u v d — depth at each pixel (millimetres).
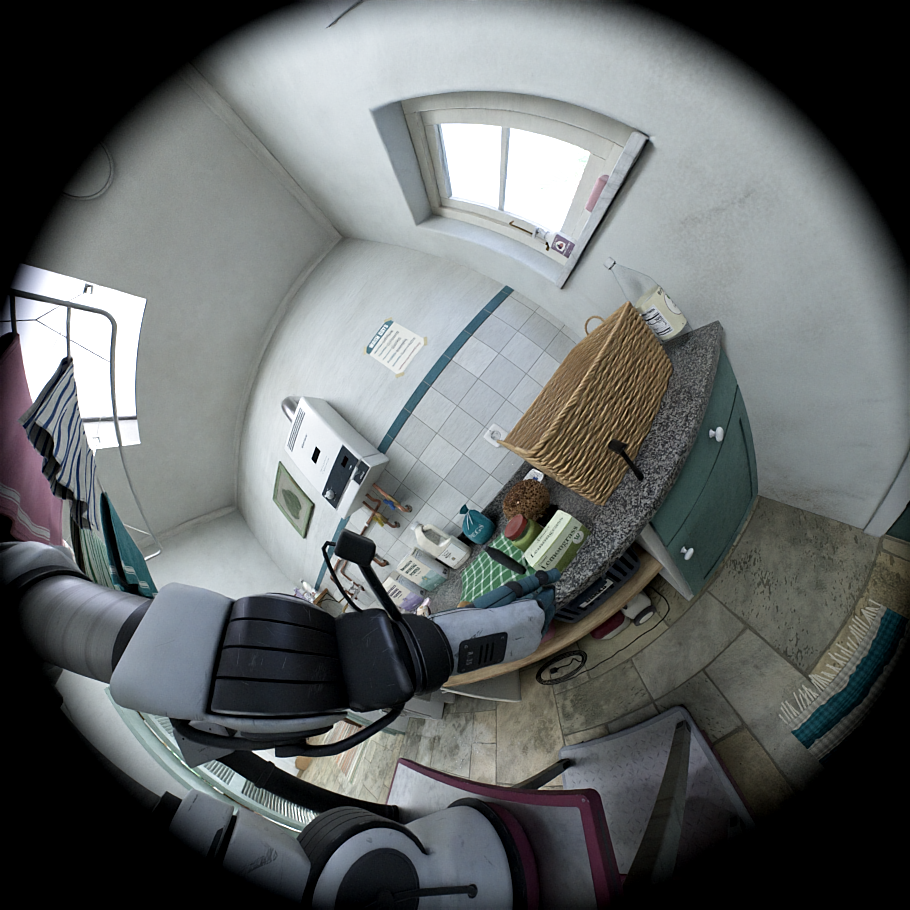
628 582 330
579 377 588
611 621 462
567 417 283
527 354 714
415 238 555
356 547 95
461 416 780
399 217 413
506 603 123
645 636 337
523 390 740
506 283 648
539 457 309
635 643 350
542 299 614
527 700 440
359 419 832
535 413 623
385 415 817
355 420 835
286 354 820
